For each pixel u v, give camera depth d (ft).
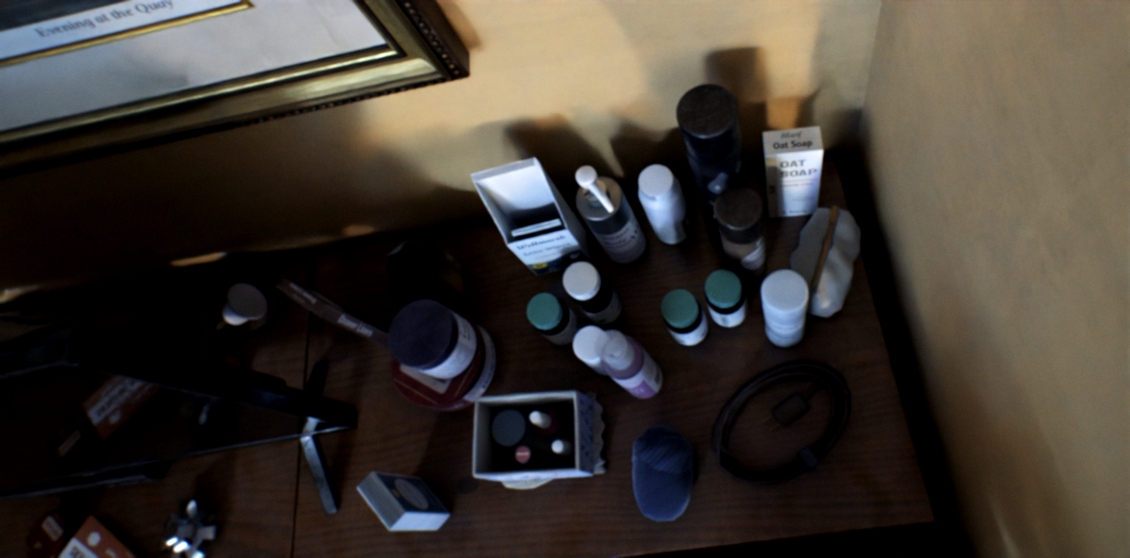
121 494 3.365
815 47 2.649
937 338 2.577
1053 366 1.620
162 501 3.309
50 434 2.489
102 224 3.308
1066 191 1.397
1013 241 1.708
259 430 2.876
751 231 2.640
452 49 2.278
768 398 2.953
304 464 3.242
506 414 2.971
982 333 2.068
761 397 2.961
